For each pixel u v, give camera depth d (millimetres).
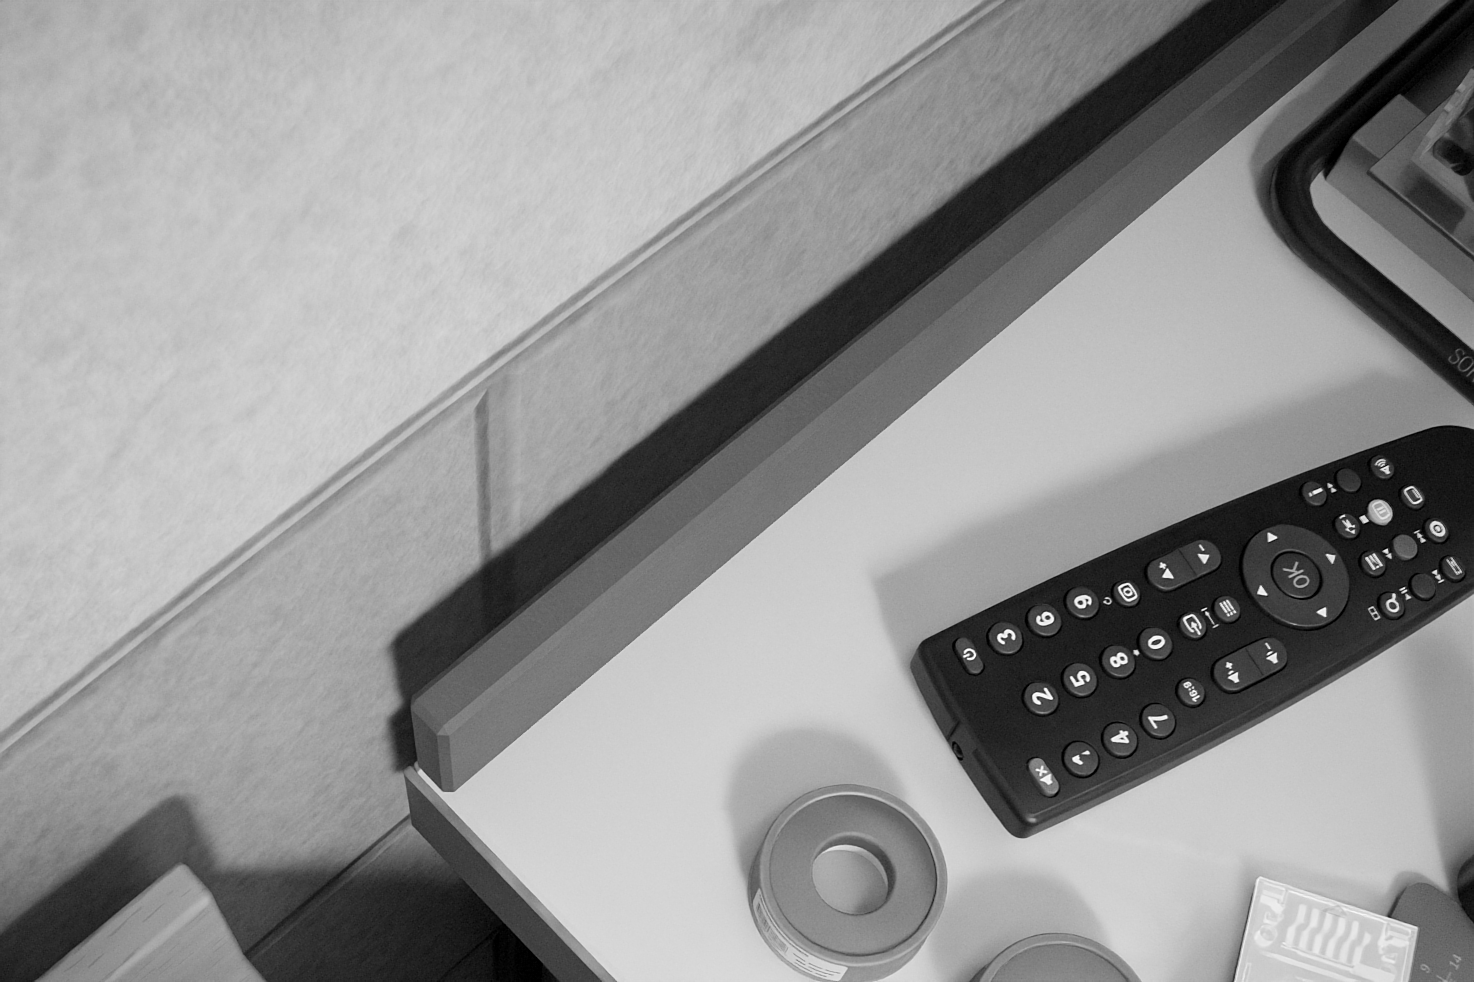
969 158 458
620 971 412
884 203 438
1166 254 493
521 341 354
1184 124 462
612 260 356
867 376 427
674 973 412
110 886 404
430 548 396
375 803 497
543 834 425
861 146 401
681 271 382
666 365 415
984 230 512
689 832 425
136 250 245
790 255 420
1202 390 475
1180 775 432
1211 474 465
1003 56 421
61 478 274
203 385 284
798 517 458
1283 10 480
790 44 340
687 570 431
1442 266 490
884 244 460
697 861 423
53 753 337
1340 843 426
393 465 352
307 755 433
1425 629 449
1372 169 477
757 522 444
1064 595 425
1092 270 490
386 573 388
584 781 430
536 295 344
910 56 384
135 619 324
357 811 491
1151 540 431
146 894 366
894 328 433
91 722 339
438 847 459
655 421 437
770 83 346
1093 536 457
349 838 503
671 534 410
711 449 482
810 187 398
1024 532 457
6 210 220
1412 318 472
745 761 432
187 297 263
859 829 409
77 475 276
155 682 347
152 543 309
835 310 471
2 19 195
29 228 226
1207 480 464
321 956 569
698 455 478
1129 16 464
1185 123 462
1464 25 519
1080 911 419
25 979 407
